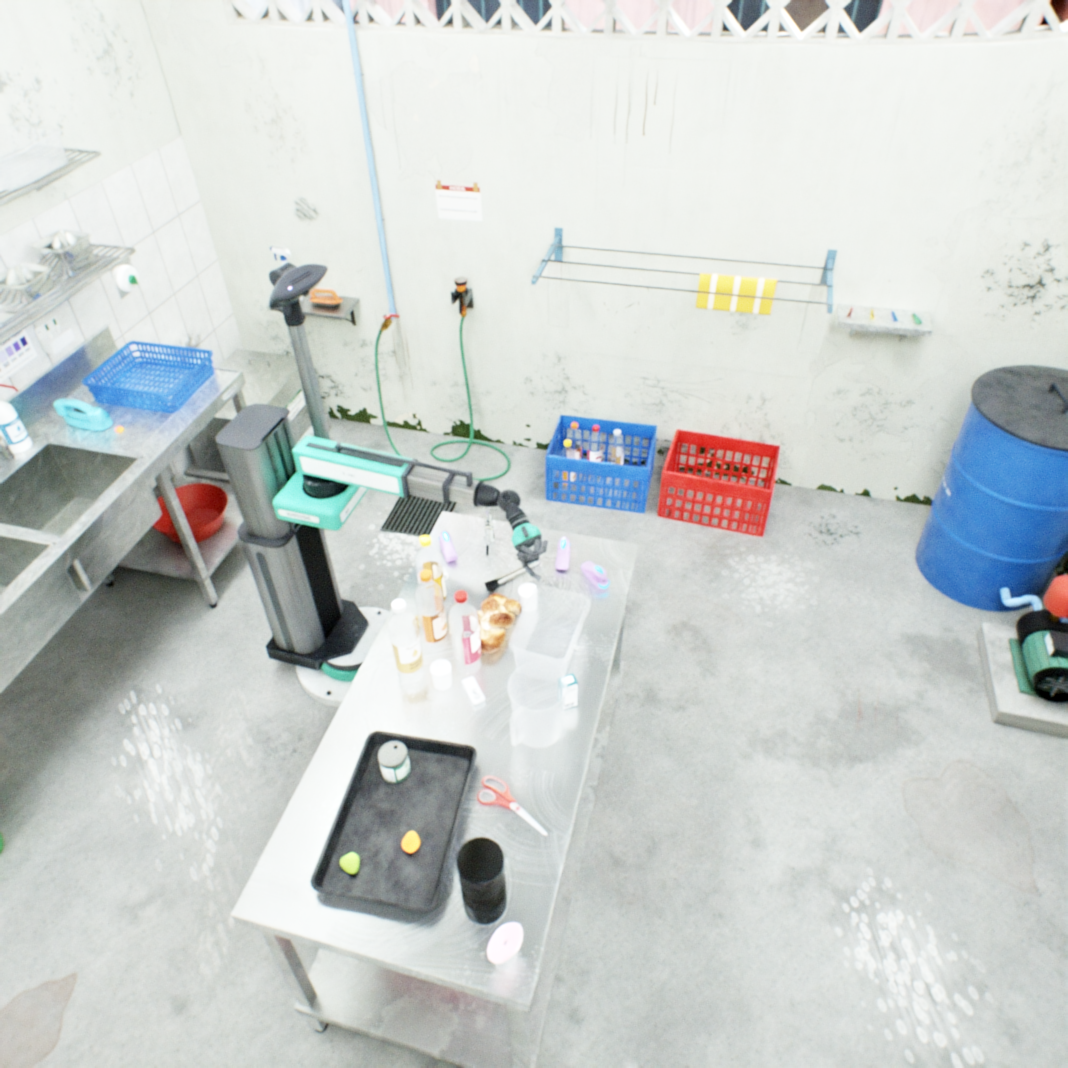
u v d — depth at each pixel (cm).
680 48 306.3
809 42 297.6
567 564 264.1
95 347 350.6
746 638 343.5
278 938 199.0
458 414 446.0
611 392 410.1
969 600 351.5
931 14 477.7
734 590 363.9
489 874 188.6
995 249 321.3
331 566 322.3
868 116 303.9
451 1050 218.6
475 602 255.1
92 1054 240.5
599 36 314.5
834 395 378.7
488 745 217.2
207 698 328.9
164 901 269.9
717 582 367.7
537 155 345.5
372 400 456.5
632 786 294.8
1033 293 327.7
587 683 231.1
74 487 329.5
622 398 410.6
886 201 320.5
